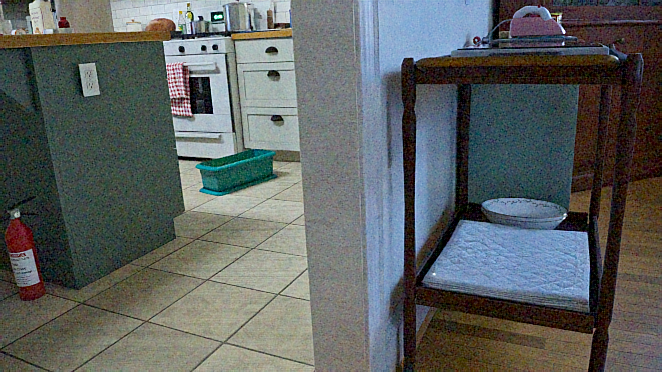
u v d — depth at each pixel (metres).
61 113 1.701
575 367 1.265
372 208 1.024
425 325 1.477
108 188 1.910
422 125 1.368
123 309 1.671
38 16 2.282
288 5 3.851
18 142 1.752
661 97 2.711
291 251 2.080
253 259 2.018
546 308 1.050
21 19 4.894
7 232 1.686
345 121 0.952
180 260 2.042
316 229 1.048
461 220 1.521
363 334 1.070
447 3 1.531
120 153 1.951
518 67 0.945
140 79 2.012
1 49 1.522
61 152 1.713
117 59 1.899
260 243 2.181
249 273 1.898
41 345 1.477
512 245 1.341
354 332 1.079
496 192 1.766
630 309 1.509
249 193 2.913
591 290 1.172
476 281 1.156
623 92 0.879
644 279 1.684
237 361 1.369
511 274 1.180
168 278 1.885
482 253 1.301
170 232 2.241
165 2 4.341
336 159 0.982
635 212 2.303
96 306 1.699
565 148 1.627
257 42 3.378
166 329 1.541
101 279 1.898
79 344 1.477
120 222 1.977
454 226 1.611
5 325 1.593
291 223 2.402
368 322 1.064
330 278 1.067
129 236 2.024
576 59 0.854
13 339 1.511
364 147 0.958
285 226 2.368
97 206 1.870
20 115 1.706
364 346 1.079
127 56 1.942
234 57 3.479
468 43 1.883
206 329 1.533
